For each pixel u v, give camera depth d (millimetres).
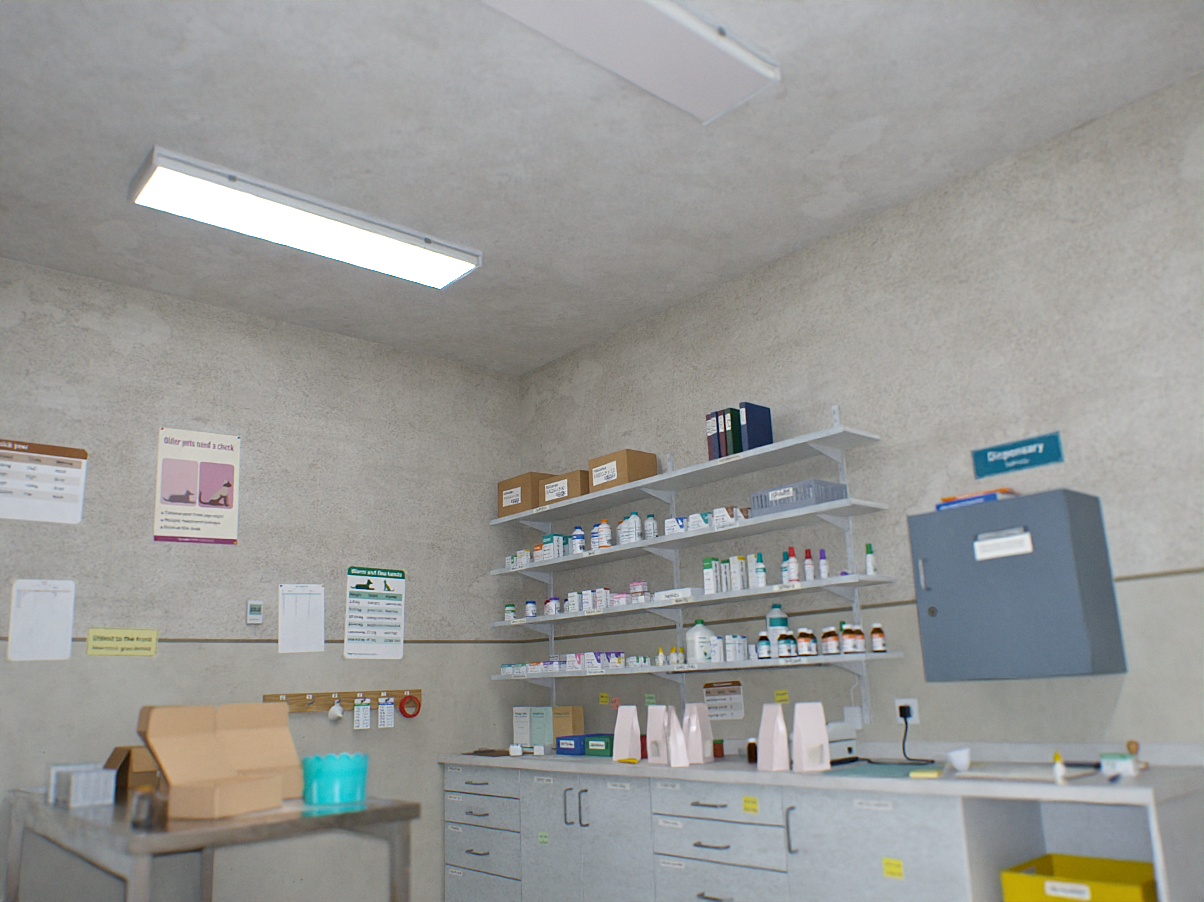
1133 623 2626
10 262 3527
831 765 3025
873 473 3356
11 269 3525
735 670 3504
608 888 3382
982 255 3144
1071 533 2538
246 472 3993
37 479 3436
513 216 3402
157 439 3768
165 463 3769
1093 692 2681
